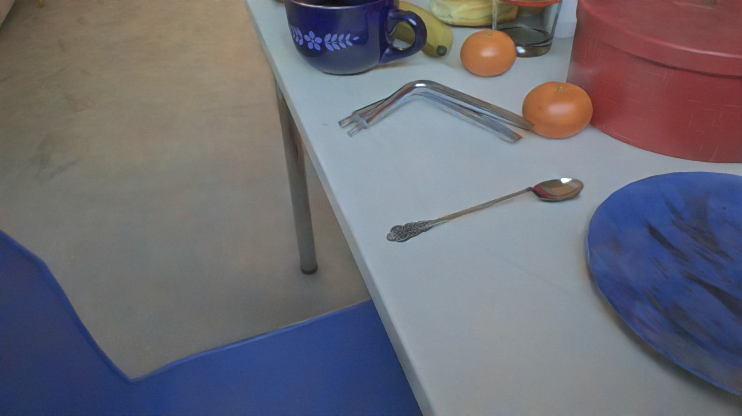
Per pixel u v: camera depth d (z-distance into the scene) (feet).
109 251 4.861
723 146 1.367
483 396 0.917
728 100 1.297
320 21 1.673
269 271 4.607
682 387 0.913
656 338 0.929
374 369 2.025
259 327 4.155
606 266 1.069
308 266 4.513
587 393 0.913
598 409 0.890
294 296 4.384
